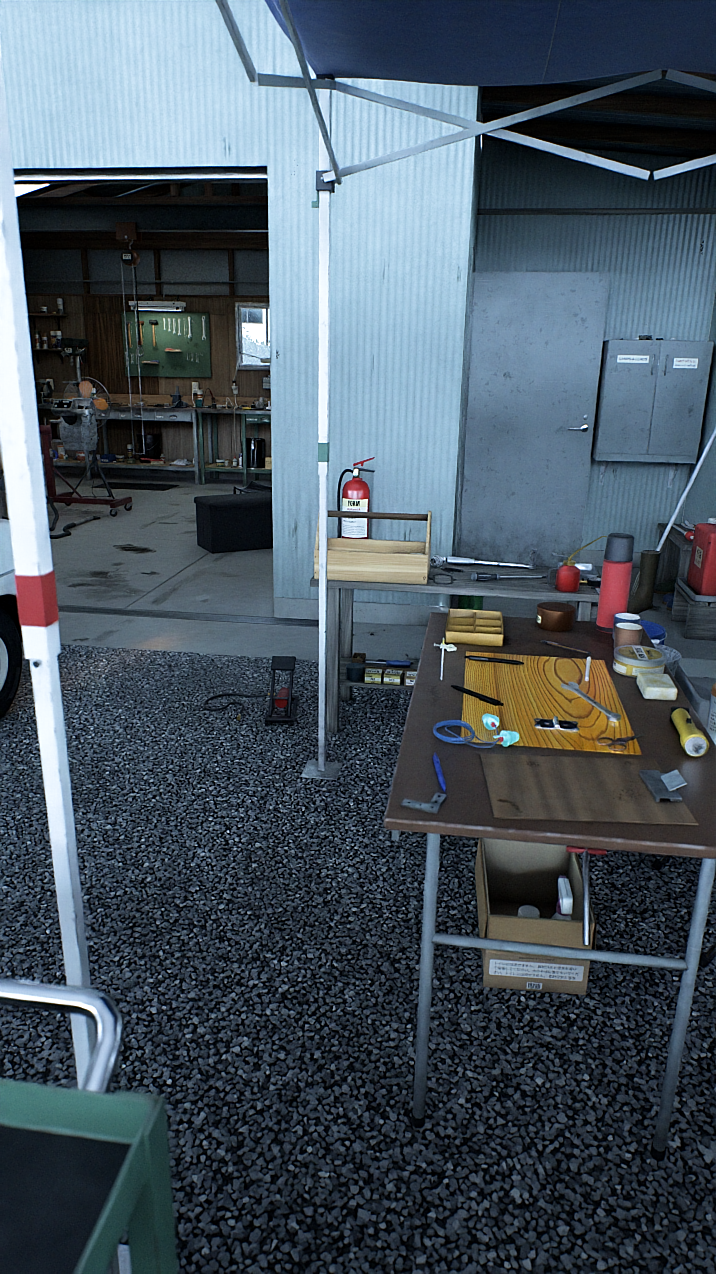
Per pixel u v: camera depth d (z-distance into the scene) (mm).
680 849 1260
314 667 4033
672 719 1676
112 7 3965
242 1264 1349
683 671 3681
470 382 5836
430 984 1490
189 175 4248
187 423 10463
